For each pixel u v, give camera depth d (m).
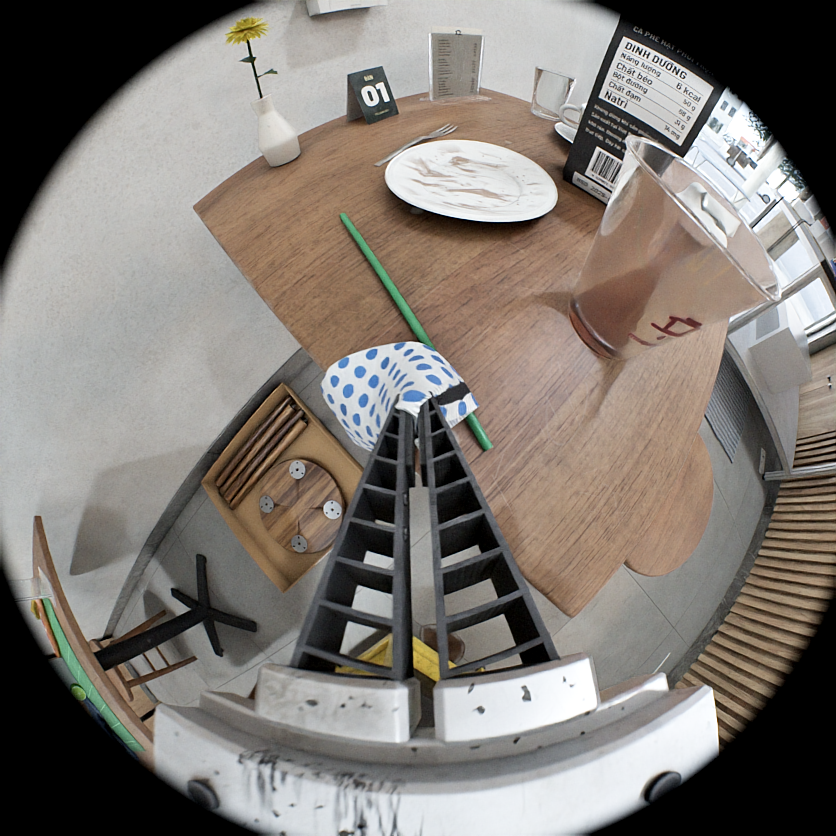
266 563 0.729
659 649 0.620
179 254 0.299
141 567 0.700
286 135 0.179
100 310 0.220
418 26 0.139
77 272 0.140
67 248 0.100
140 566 0.690
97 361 0.261
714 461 0.776
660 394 0.152
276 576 0.716
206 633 0.688
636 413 0.150
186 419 0.582
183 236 0.281
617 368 0.156
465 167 0.192
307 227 0.187
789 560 0.341
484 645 0.696
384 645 0.587
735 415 0.804
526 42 0.205
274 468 0.797
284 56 0.119
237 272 0.434
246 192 0.209
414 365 0.119
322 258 0.178
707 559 0.690
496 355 0.159
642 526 0.136
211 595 0.729
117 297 0.239
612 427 0.149
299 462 0.796
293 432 0.810
